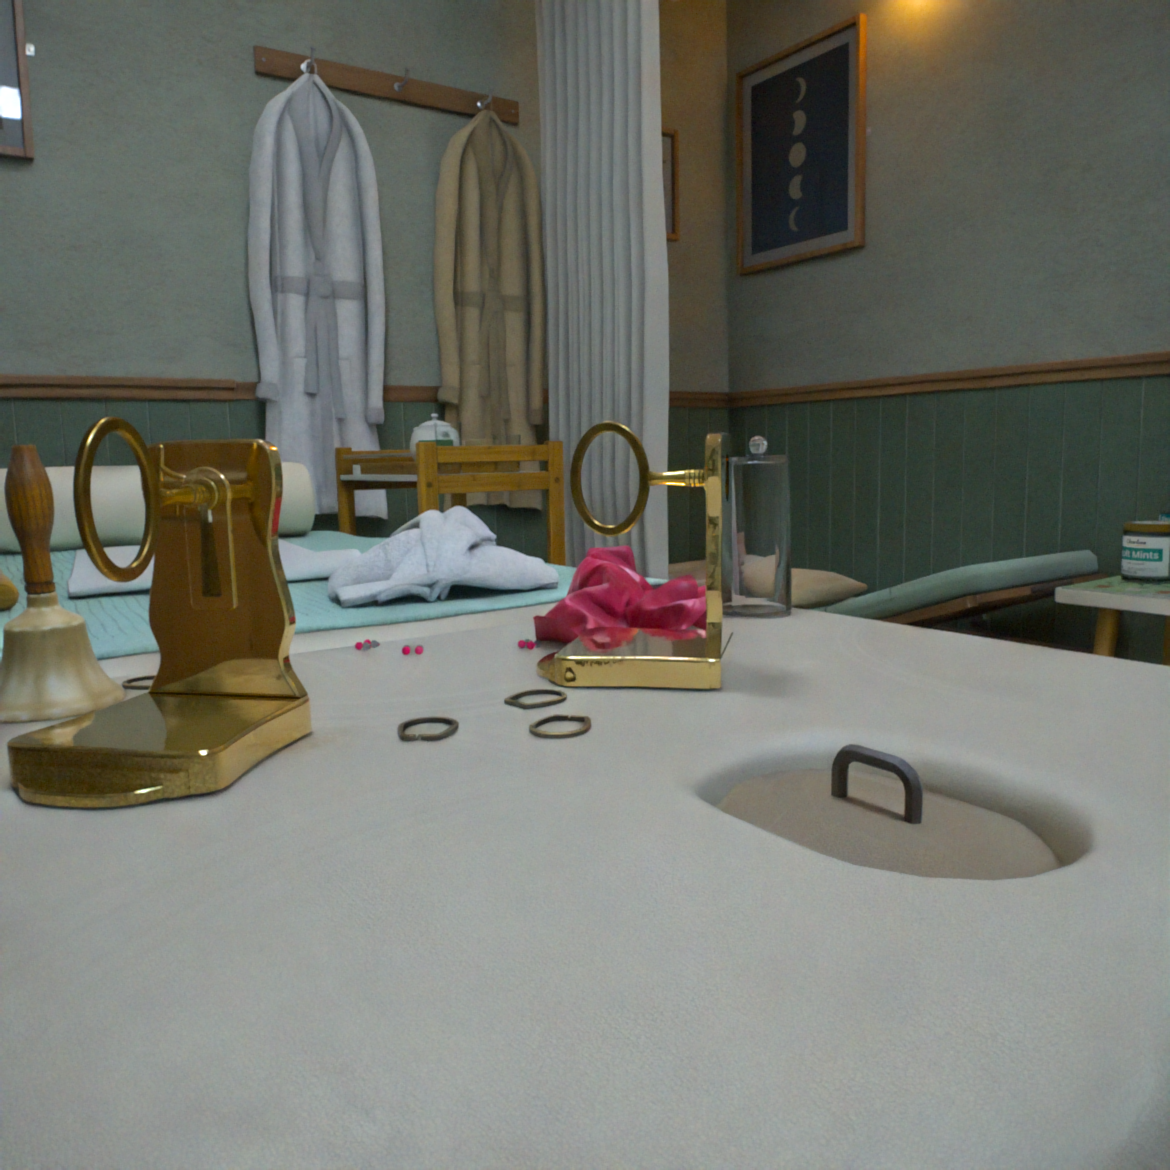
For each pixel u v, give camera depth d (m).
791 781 0.452
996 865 0.361
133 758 0.417
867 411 2.716
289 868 0.340
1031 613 2.360
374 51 2.393
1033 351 2.294
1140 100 2.034
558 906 0.308
